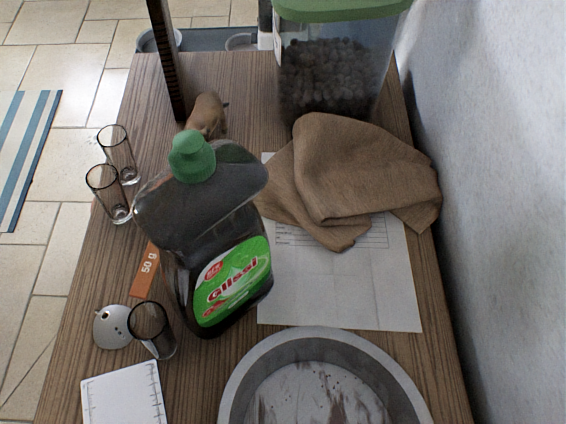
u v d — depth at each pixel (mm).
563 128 337
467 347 493
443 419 434
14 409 1243
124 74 1967
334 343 436
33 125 1838
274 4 500
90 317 524
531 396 379
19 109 1898
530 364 378
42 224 1571
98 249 573
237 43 1982
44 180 1679
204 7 2179
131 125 688
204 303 421
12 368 1305
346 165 588
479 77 471
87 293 541
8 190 1662
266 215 572
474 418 479
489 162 446
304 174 570
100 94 1911
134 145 665
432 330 479
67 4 2303
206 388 469
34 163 1723
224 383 470
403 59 747
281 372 464
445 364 460
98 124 1814
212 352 488
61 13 2264
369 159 580
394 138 607
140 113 700
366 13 477
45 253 1507
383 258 528
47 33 2183
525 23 390
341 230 540
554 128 347
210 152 310
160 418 455
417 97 671
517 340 395
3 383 1285
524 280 384
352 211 540
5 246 1535
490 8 451
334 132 598
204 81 727
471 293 483
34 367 1300
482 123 462
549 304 352
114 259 562
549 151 352
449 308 542
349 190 560
